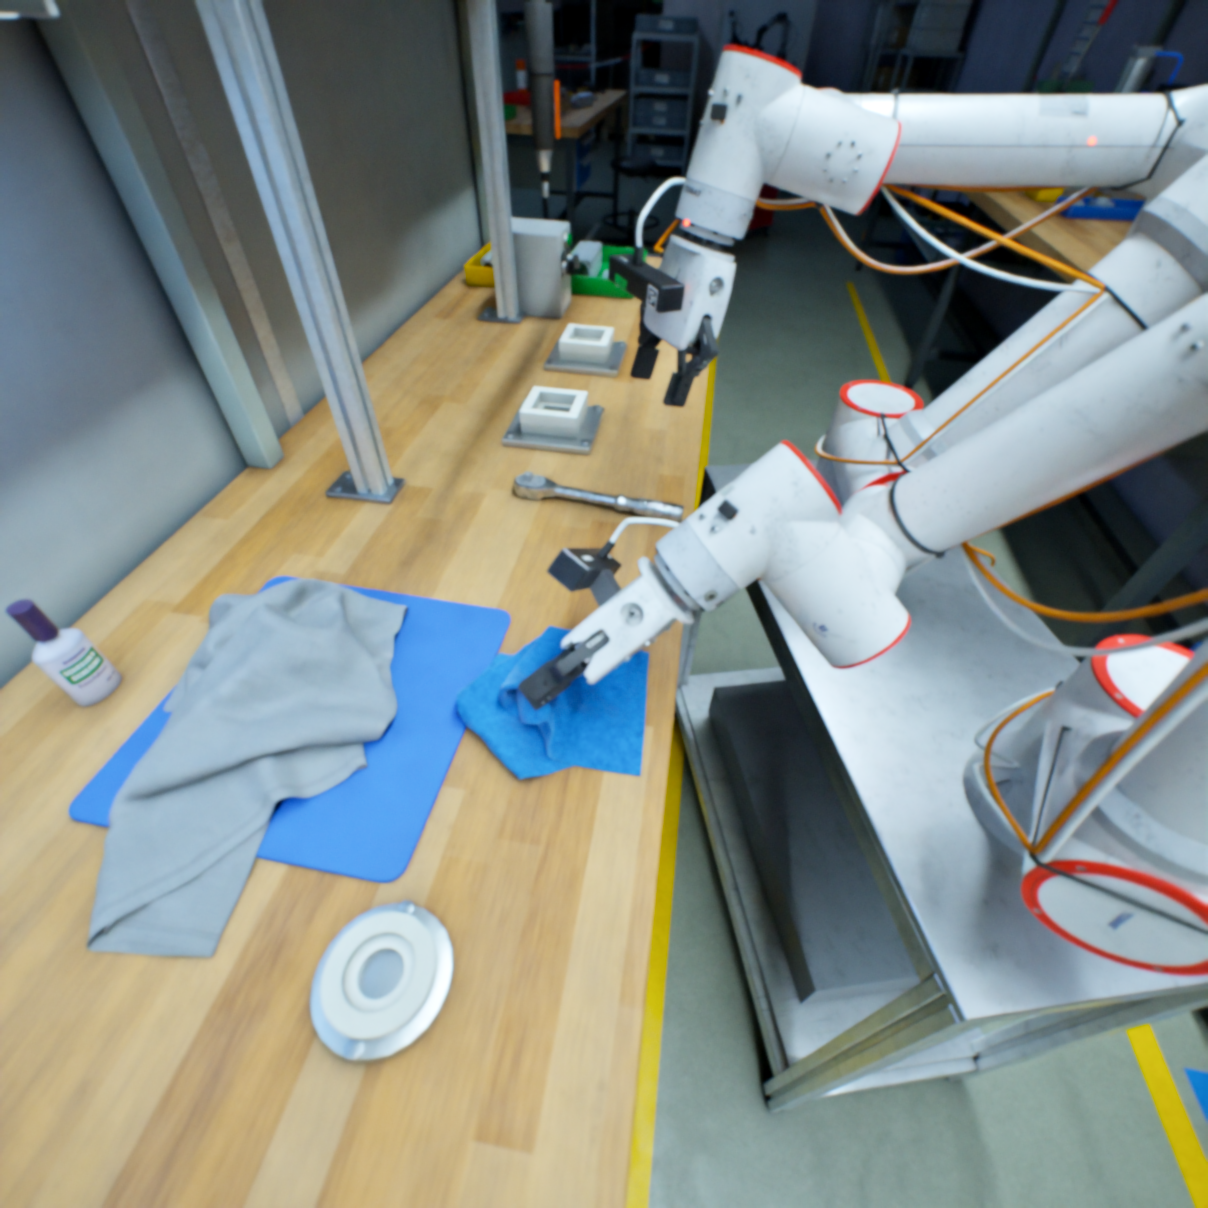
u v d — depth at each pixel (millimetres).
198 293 752
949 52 4935
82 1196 368
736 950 1264
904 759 697
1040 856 437
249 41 535
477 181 1650
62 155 628
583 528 841
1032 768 592
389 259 1274
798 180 607
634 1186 1012
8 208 587
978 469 464
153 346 754
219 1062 413
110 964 453
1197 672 319
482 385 1147
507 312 1364
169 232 702
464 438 1006
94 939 463
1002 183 682
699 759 1425
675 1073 1118
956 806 657
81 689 596
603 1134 391
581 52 7979
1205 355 359
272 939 466
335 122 1045
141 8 688
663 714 622
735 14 5699
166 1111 395
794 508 468
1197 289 594
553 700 615
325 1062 414
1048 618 1992
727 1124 1070
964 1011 523
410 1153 383
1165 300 600
